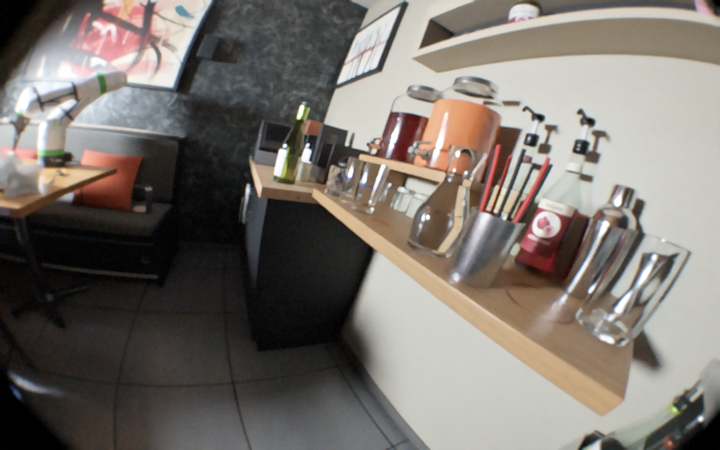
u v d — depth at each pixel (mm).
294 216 718
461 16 535
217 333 875
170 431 340
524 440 298
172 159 1115
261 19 1102
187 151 1263
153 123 1075
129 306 771
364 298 936
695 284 169
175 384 531
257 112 1393
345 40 1433
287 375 778
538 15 342
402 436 577
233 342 859
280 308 828
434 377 574
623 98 284
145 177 1054
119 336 591
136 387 430
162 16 760
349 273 925
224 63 1143
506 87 512
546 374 147
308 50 1355
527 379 368
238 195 1554
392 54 996
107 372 410
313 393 720
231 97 1267
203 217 1438
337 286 923
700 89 147
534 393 341
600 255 267
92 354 433
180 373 588
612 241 255
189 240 1474
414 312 696
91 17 470
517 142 491
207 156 1344
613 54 277
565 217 333
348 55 1443
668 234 226
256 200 911
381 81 1047
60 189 390
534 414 317
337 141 1146
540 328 193
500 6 428
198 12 865
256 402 600
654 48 187
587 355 148
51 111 616
